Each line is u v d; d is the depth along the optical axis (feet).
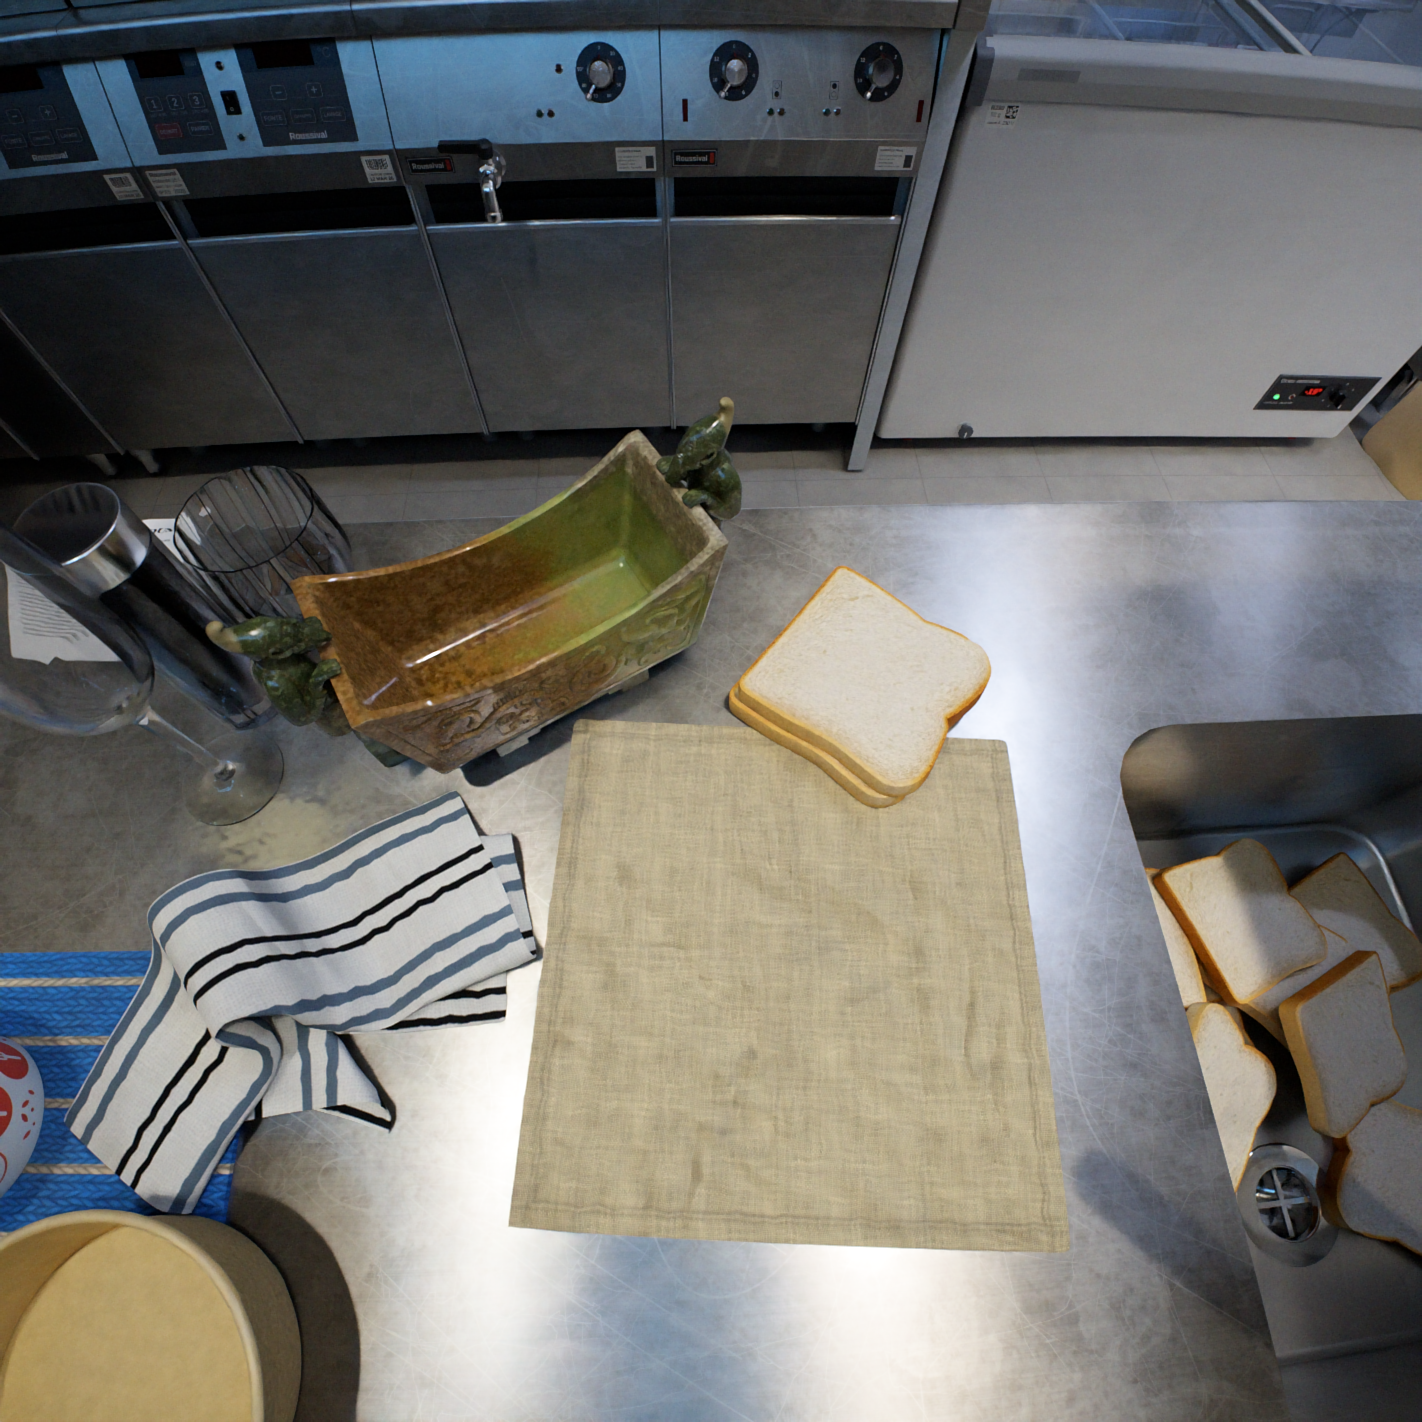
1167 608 1.569
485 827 1.329
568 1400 0.963
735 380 4.857
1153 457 5.826
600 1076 1.147
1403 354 4.971
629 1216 1.062
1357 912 2.007
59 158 3.339
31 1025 1.148
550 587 1.435
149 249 3.803
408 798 1.351
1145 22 4.235
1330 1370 1.530
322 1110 1.115
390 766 1.370
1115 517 1.681
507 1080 1.145
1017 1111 1.131
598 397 4.921
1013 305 4.588
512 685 1.161
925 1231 1.057
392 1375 0.970
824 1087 1.145
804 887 1.286
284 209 3.794
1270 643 1.534
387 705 1.146
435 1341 0.990
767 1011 1.194
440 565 1.248
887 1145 1.109
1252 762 1.672
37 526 0.982
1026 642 1.523
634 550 1.436
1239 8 4.587
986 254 4.278
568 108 3.384
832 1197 1.077
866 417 5.179
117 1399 0.916
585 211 3.904
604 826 1.330
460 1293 1.017
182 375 4.535
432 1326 0.998
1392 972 1.932
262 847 1.302
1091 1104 1.139
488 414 4.992
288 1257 1.029
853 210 3.969
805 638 1.415
